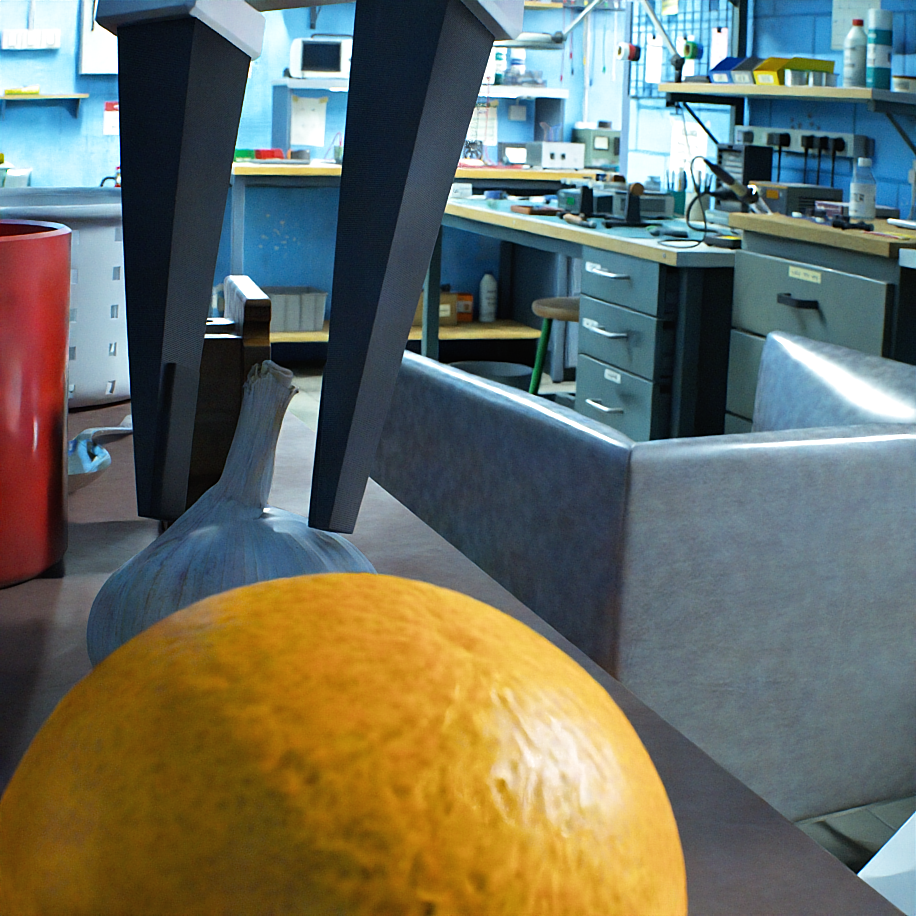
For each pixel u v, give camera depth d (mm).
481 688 143
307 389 5736
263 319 417
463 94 312
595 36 6466
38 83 5755
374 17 303
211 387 423
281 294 5895
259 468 309
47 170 5850
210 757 134
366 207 301
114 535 456
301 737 134
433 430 1829
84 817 136
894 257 2463
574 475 1529
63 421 412
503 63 6267
